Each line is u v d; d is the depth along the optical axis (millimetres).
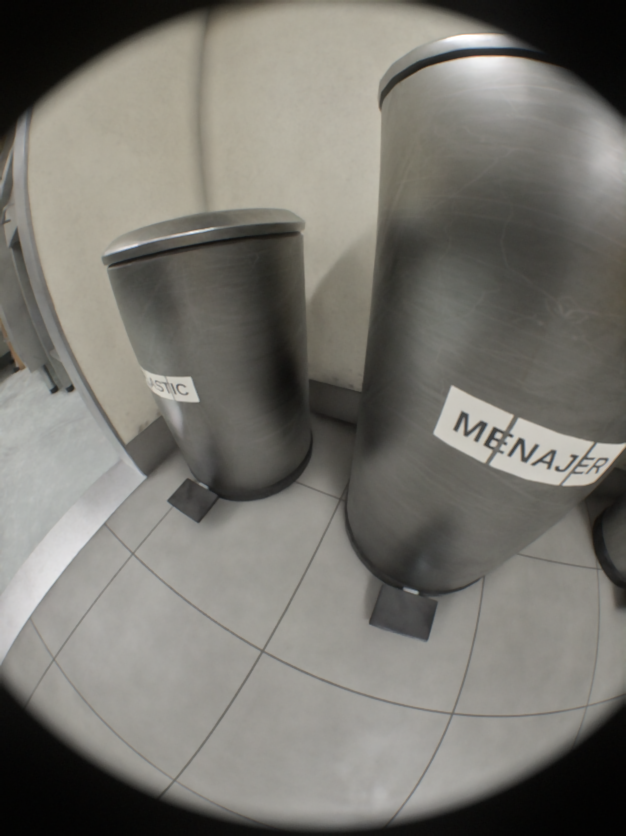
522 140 52
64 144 130
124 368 416
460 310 121
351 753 154
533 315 93
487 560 223
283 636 299
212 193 423
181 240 195
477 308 113
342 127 272
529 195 66
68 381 766
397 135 103
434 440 174
